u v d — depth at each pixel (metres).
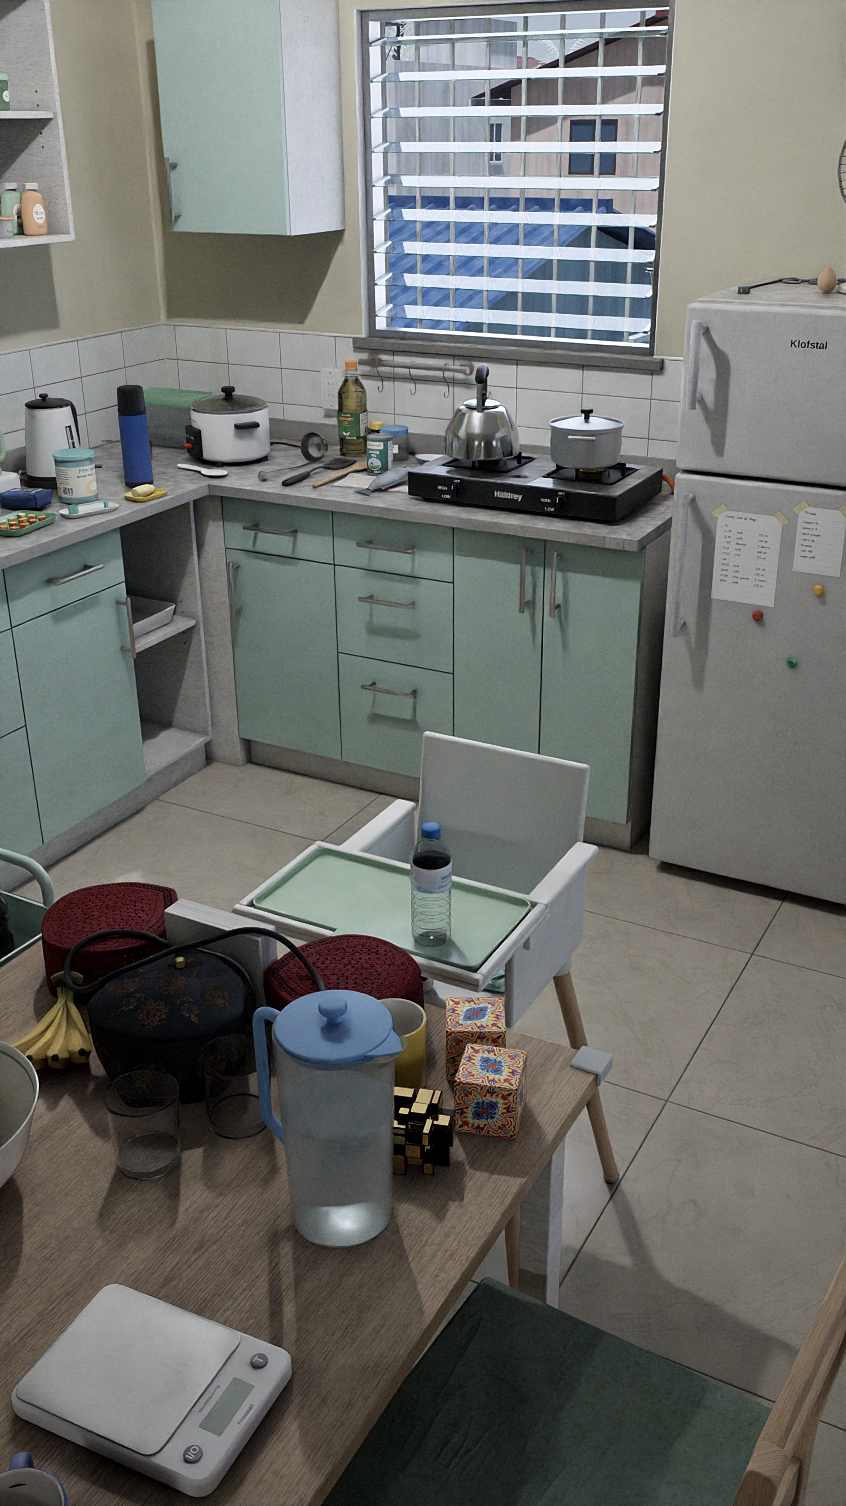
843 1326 1.372
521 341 3.813
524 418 3.863
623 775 3.507
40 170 3.522
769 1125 2.643
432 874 1.812
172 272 4.239
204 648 3.962
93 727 3.568
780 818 3.298
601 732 3.489
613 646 3.379
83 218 3.941
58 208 3.541
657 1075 2.784
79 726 3.518
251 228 3.708
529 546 3.383
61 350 3.964
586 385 3.739
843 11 3.109
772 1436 1.052
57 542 3.257
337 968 1.674
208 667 4.045
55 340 3.938
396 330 3.984
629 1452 1.475
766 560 3.068
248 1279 1.334
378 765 3.879
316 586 3.742
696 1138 2.610
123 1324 1.252
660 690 3.324
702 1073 2.789
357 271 3.938
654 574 3.355
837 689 3.105
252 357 4.217
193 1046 1.543
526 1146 1.506
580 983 3.084
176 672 4.034
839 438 2.891
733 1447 1.483
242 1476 1.139
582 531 3.268
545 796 2.196
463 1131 1.527
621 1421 1.510
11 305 3.766
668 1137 2.613
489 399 3.484
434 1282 1.329
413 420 4.034
